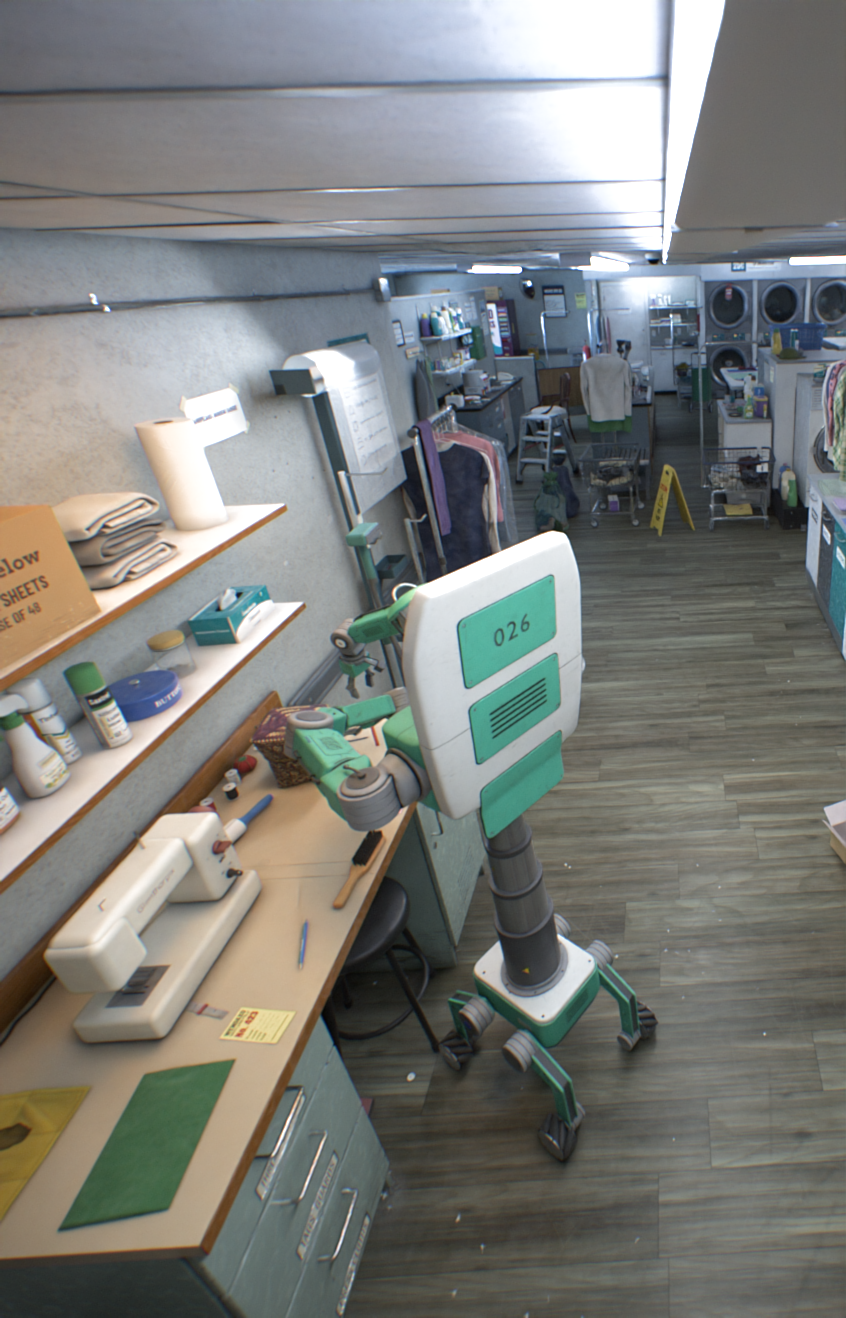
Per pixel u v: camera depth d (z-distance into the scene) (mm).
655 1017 2155
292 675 2495
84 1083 1284
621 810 3094
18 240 1505
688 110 276
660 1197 1795
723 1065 2089
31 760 1333
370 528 2404
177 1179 1138
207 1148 1181
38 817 1312
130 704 1571
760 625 4662
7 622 1187
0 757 1416
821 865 2776
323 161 786
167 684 1639
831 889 2668
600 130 668
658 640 4514
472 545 3549
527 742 1526
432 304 7751
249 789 2020
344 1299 1535
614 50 432
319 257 2826
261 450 2366
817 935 2486
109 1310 1155
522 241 2732
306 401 2675
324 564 2758
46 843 1258
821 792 3162
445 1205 1793
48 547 1266
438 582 1192
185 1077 1285
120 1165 1158
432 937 2337
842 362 4182
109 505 1488
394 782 1393
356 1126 1625
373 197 1148
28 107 524
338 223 1639
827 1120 1946
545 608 1422
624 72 483
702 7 172
